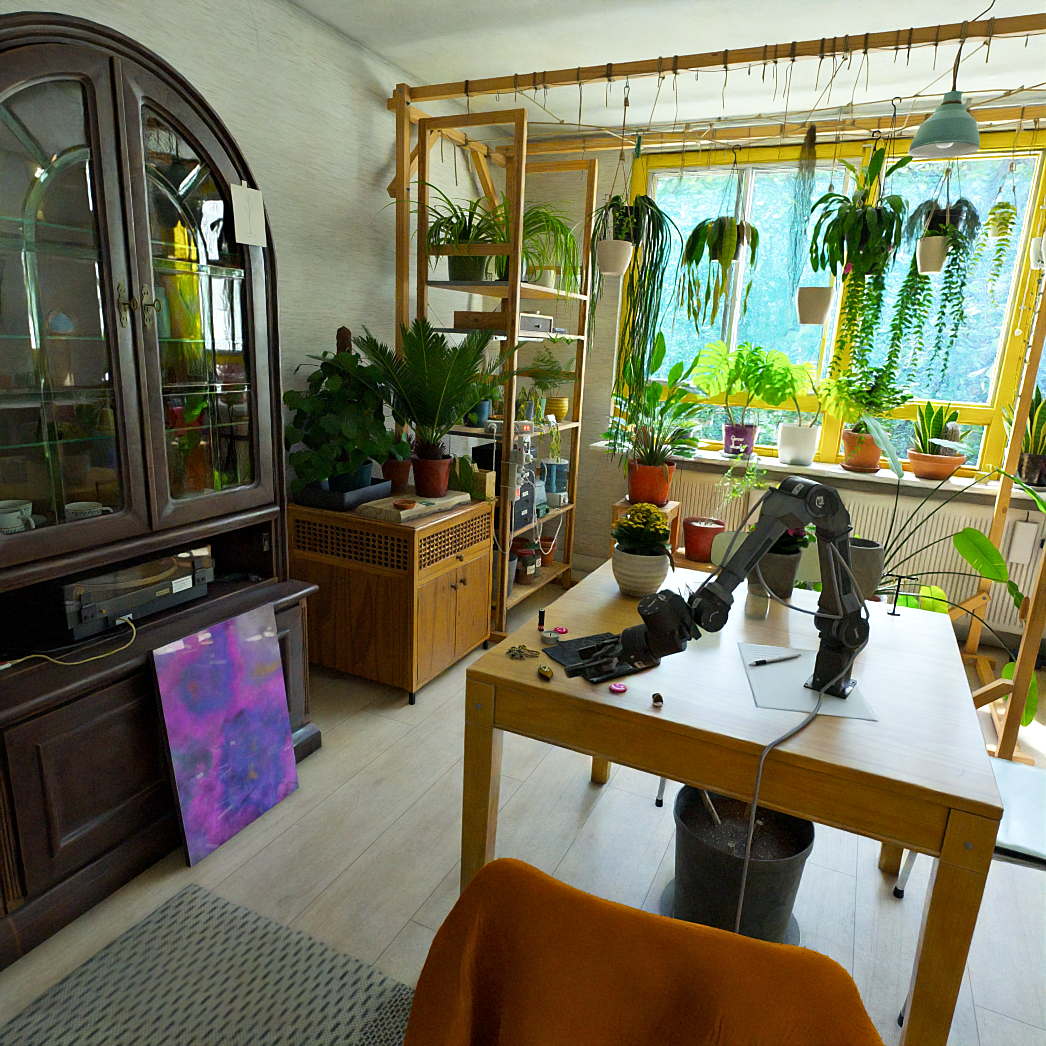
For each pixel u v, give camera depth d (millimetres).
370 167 3038
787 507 1253
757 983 691
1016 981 1662
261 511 2185
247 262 2014
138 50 1640
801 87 3101
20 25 1423
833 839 2119
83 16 1922
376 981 1577
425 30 2705
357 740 2515
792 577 1882
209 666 1924
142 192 1698
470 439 4156
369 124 2993
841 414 3639
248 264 2016
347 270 3003
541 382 3660
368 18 2625
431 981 860
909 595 2849
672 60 2546
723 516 3942
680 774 1266
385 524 2630
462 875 1528
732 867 1581
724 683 1399
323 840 2014
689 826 1757
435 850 1995
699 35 2635
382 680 2811
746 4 2382
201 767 1908
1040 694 3115
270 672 2121
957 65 2246
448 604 2902
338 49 2773
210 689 1928
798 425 3750
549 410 3783
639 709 1283
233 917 1729
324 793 2218
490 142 3875
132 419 1760
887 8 2363
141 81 1656
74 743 1669
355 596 2782
